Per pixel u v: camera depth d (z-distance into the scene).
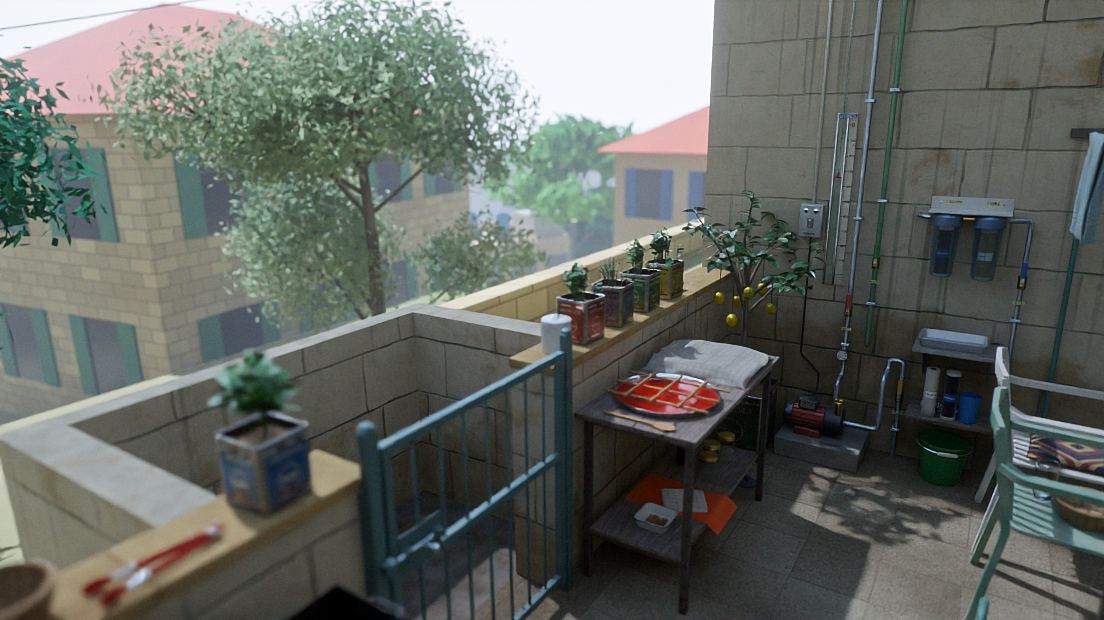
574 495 2.819
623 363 3.044
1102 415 3.326
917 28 3.390
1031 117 3.223
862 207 3.703
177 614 1.418
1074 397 3.372
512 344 3.030
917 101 3.458
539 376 2.601
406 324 3.301
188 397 2.432
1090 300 3.253
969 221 3.366
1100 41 3.032
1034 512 2.520
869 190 3.666
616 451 3.104
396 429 3.338
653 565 2.942
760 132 3.907
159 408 2.350
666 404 2.656
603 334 2.893
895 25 3.437
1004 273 3.417
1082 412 3.368
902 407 3.816
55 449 1.954
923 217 3.476
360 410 3.125
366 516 1.795
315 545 1.703
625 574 2.886
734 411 3.827
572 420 2.624
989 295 3.473
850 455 3.670
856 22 3.527
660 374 2.987
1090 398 3.337
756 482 3.408
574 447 2.765
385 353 3.210
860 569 2.900
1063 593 2.741
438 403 3.369
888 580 2.830
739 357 3.126
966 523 3.219
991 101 3.293
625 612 2.664
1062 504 2.434
